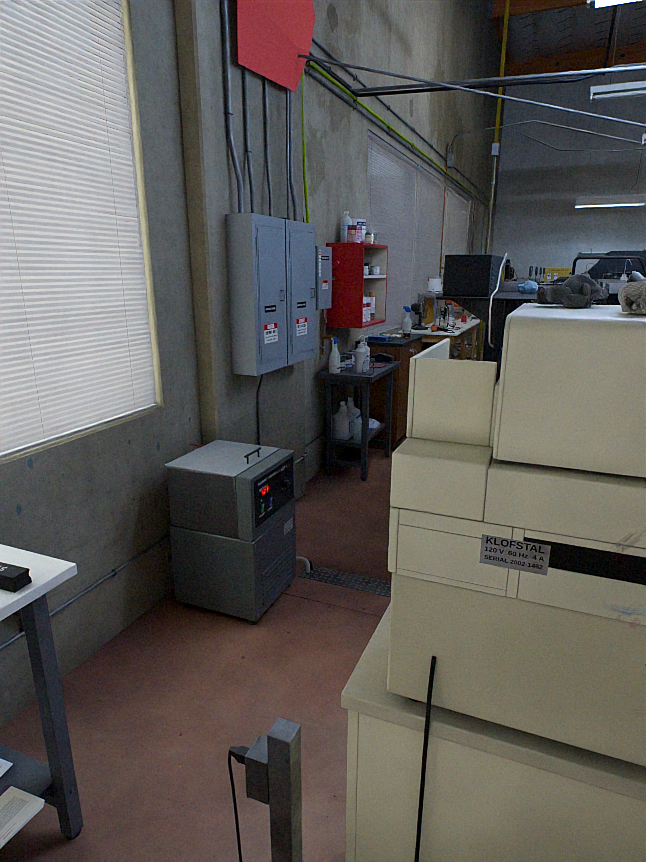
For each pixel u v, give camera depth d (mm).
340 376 4157
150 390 2592
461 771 902
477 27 8472
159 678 2260
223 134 2678
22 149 1872
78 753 1909
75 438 2189
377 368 4422
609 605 739
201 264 2700
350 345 4923
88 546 2309
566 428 721
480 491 765
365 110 4614
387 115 5134
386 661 1021
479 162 10006
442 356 1024
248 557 2473
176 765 1864
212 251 2703
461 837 938
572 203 12095
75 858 1569
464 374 810
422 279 7211
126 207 2326
